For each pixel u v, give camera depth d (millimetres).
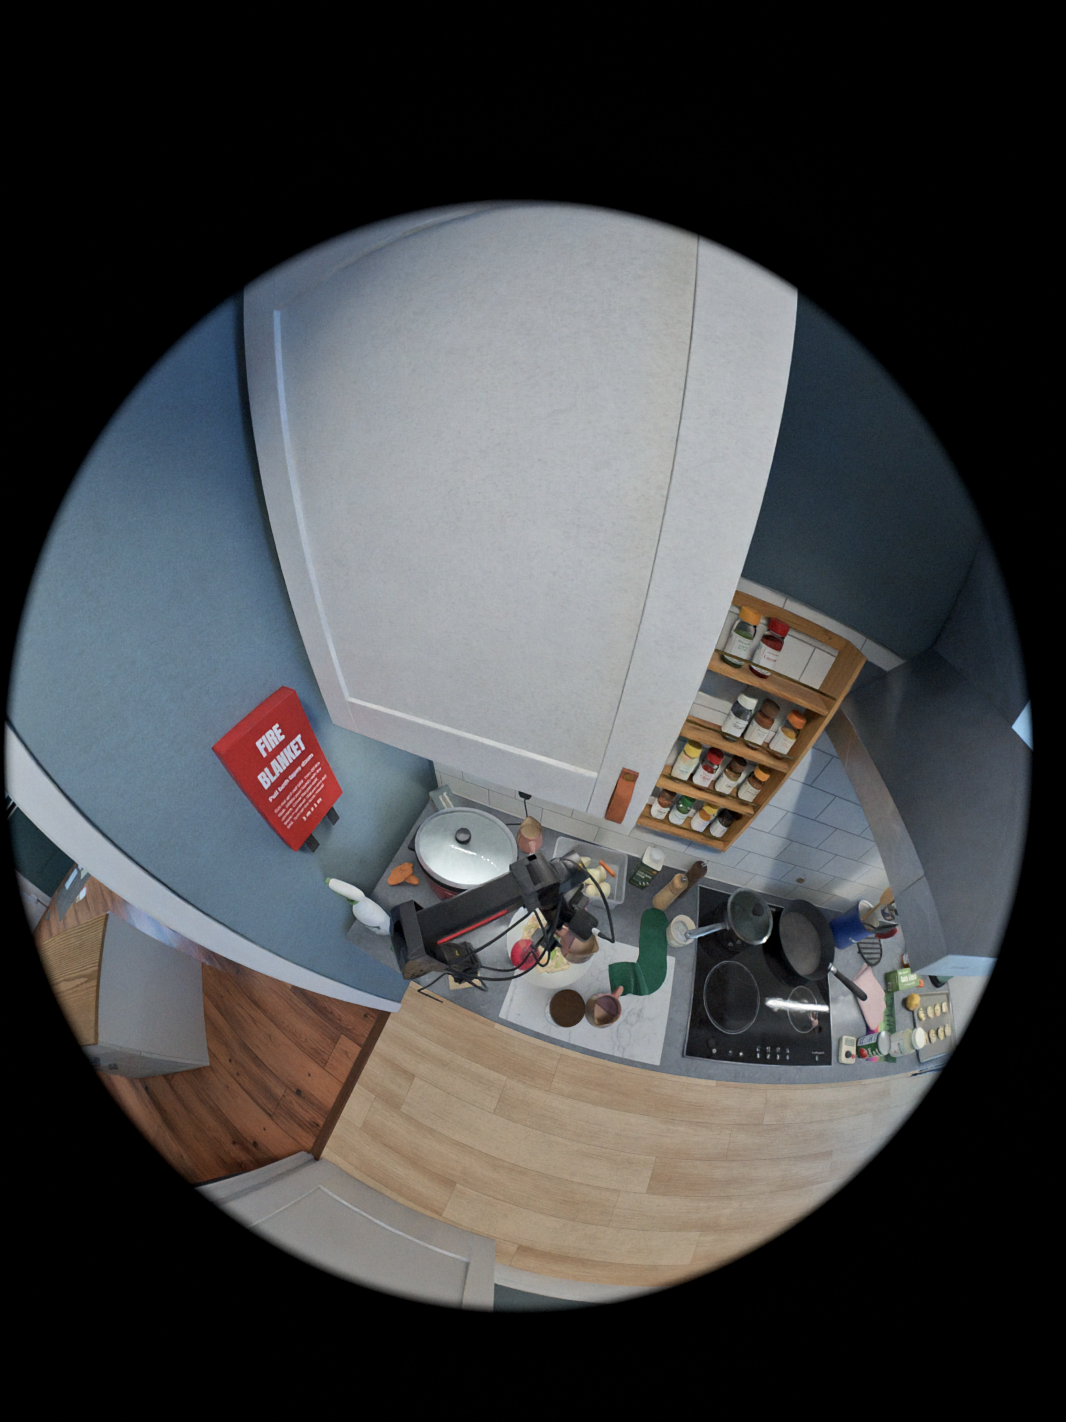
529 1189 737
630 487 197
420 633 367
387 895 876
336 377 177
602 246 68
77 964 426
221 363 139
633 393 147
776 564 383
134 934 780
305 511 295
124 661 203
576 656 315
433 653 380
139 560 182
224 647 345
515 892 466
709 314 82
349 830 764
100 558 133
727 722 560
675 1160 774
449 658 376
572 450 192
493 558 277
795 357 163
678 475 171
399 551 302
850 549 299
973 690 186
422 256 87
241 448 240
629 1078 1100
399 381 178
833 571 336
